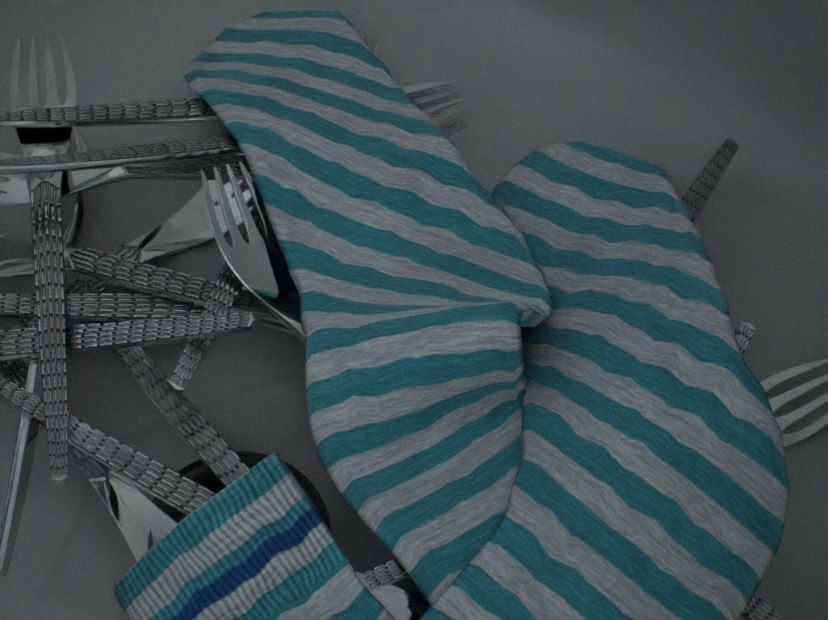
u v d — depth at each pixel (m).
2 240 0.582
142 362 0.557
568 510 0.497
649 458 0.501
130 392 0.571
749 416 0.504
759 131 0.613
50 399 0.528
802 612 0.520
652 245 0.562
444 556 0.498
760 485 0.498
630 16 0.617
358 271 0.558
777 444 0.503
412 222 0.572
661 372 0.519
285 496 0.507
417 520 0.505
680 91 0.623
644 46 0.623
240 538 0.509
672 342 0.523
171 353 0.579
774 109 0.608
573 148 0.614
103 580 0.534
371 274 0.558
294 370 0.574
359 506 0.511
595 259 0.574
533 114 0.632
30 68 0.606
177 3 0.668
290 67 0.620
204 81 0.608
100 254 0.569
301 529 0.503
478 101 0.636
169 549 0.515
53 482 0.513
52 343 0.540
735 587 0.489
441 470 0.520
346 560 0.497
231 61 0.628
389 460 0.522
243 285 0.560
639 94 0.630
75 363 0.578
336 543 0.500
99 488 0.539
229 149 0.580
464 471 0.519
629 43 0.626
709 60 0.610
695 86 0.620
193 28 0.661
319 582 0.497
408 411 0.516
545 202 0.599
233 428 0.563
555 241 0.588
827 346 0.573
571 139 0.625
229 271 0.560
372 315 0.534
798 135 0.607
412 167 0.581
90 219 0.594
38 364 0.551
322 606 0.496
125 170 0.578
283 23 0.646
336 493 0.549
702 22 0.598
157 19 0.664
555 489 0.500
